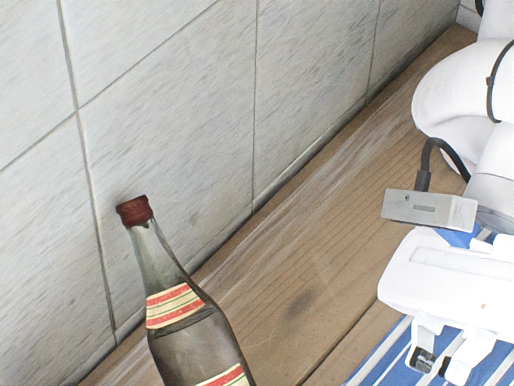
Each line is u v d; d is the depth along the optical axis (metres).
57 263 0.833
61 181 0.777
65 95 0.725
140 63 0.781
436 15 1.238
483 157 0.880
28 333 0.853
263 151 1.040
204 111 0.899
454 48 1.248
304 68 1.017
